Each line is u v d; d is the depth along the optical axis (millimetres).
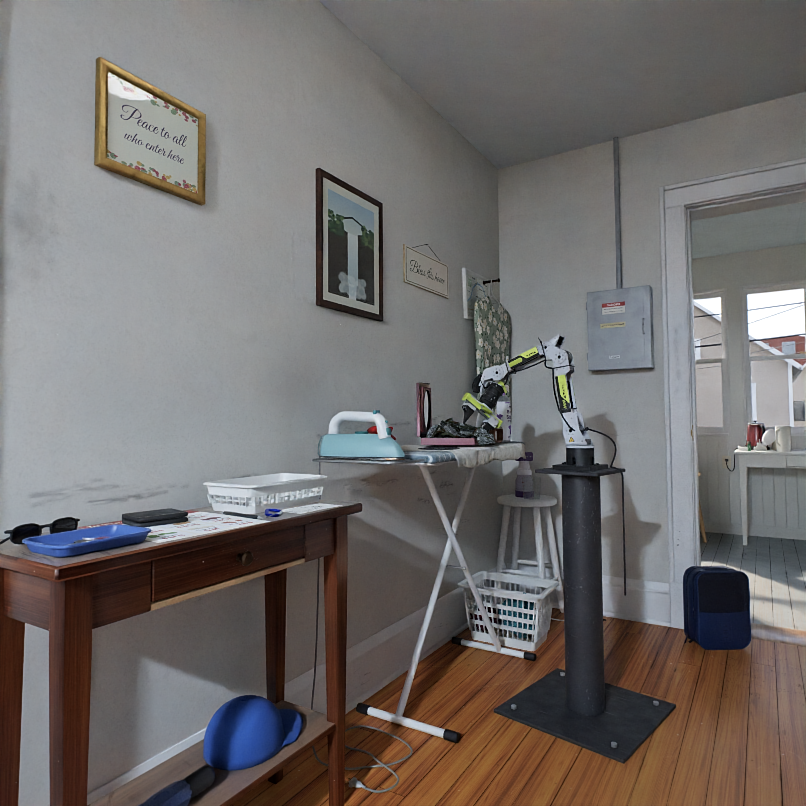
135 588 1035
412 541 2444
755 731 1862
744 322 5132
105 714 1299
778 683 2198
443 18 2109
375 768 1680
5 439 1143
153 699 1401
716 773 1643
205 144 1556
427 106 2664
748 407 5067
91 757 1270
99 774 1284
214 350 1586
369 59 2270
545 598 2578
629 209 2982
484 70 2424
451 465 2768
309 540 1433
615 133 2966
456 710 2013
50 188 1229
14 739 1054
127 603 1022
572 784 1598
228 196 1644
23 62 1191
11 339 1157
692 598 2556
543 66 2400
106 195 1335
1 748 1035
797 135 2612
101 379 1313
